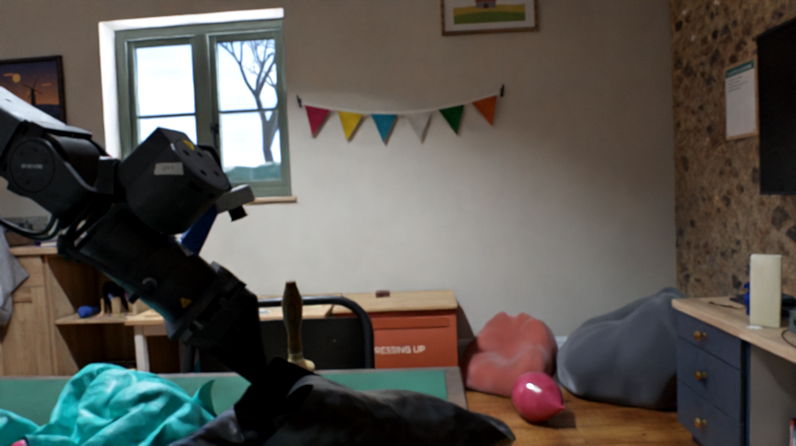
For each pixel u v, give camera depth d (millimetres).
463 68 2969
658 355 2235
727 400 1655
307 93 3013
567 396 2523
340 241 3050
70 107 3074
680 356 1971
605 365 2342
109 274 405
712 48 2473
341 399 411
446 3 2944
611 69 2936
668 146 2946
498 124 2978
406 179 3016
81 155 447
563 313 3020
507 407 2430
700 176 2649
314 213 3048
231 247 3079
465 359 2723
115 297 2836
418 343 2601
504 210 3003
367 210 3034
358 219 3039
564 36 2937
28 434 523
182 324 432
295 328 638
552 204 2990
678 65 2807
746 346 1577
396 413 441
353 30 2983
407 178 3015
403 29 2971
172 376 796
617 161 2962
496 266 3021
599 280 3002
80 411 534
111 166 425
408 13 2965
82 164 445
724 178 2428
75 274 2888
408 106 2993
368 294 2937
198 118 3219
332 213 3044
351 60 2992
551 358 2658
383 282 3053
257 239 3070
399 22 2970
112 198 436
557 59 2945
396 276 3048
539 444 2055
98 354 3058
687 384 1921
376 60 2987
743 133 2227
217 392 715
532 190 2990
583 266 3001
